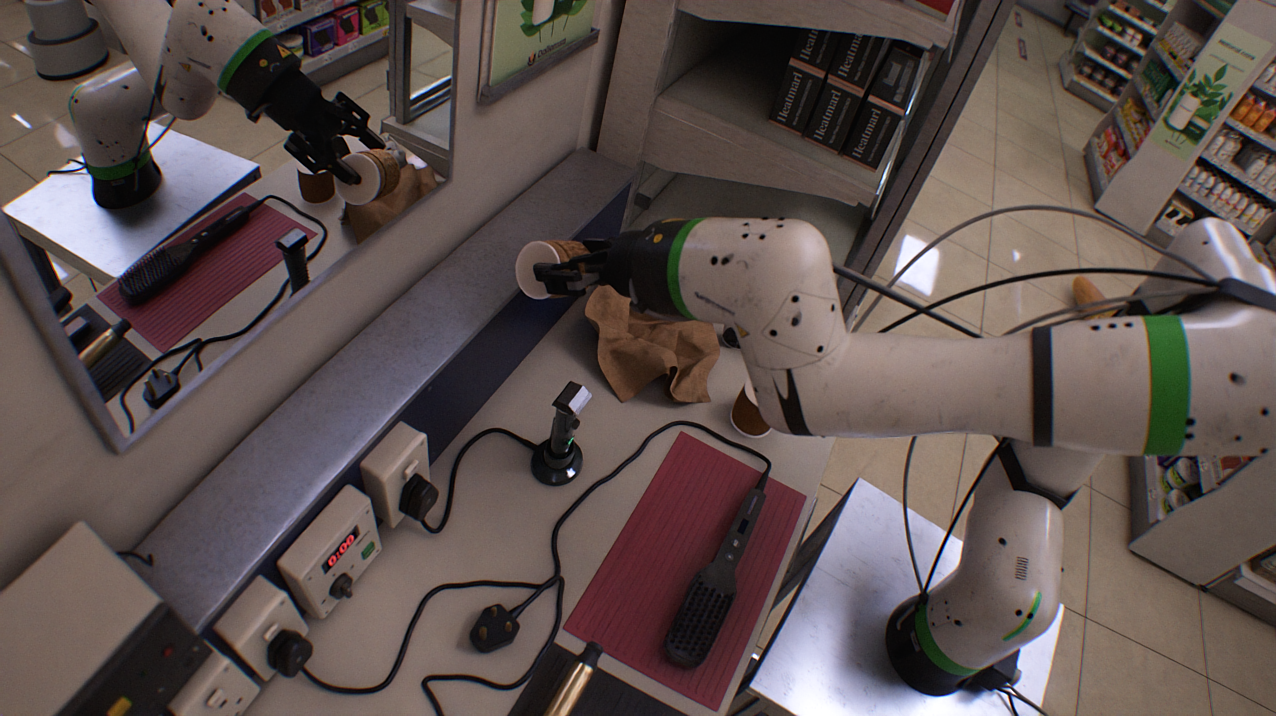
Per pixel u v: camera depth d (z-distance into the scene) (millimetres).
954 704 828
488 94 797
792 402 645
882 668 854
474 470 932
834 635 878
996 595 703
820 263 586
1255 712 1766
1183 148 3472
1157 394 462
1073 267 3440
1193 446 460
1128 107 4132
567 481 940
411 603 787
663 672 789
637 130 1169
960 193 3679
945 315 2866
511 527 885
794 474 1031
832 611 903
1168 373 458
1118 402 481
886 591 938
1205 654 1891
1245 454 446
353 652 730
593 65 1090
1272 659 1919
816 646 863
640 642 809
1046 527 750
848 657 859
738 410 1051
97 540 453
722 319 645
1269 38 2889
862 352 623
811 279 584
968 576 754
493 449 961
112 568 442
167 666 456
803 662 845
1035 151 4451
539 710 729
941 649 784
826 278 597
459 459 931
